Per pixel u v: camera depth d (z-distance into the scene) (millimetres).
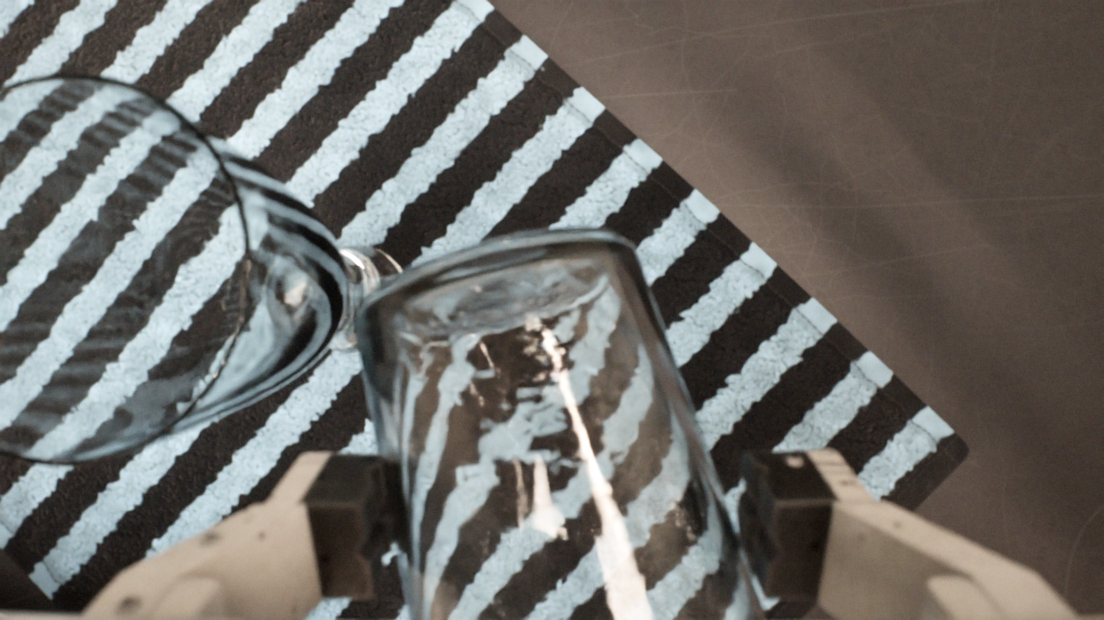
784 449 242
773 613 241
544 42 252
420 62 249
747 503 107
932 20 247
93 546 250
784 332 243
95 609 71
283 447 248
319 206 249
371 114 249
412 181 248
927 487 240
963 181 245
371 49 250
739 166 248
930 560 77
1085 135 244
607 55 251
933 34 247
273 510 91
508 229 247
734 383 243
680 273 244
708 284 244
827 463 99
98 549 250
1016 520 242
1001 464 243
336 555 96
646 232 245
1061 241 244
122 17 254
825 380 242
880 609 85
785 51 249
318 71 250
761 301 243
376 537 101
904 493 240
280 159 250
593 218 246
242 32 252
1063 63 245
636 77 250
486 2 249
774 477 96
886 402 241
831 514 90
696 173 249
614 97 250
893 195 246
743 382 243
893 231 246
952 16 247
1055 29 245
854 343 242
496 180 247
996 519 243
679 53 250
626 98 250
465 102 248
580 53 251
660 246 245
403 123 249
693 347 244
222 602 75
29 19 255
